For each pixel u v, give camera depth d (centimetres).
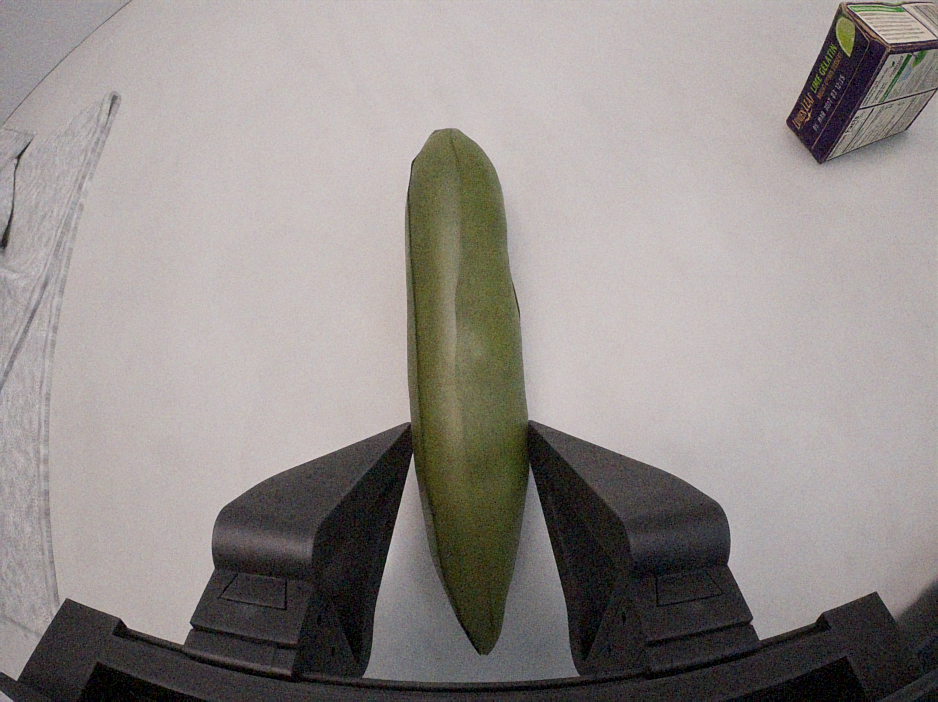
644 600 6.2
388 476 11.4
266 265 18.8
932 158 14.1
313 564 6.6
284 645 5.6
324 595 7.0
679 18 18.8
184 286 19.6
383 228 18.1
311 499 7.9
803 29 17.4
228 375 17.8
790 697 5.7
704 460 13.6
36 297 21.8
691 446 13.9
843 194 14.8
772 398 13.6
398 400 16.1
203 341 18.5
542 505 12.4
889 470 11.8
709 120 16.8
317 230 18.8
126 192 23.0
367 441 11.8
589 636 8.9
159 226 21.3
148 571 16.2
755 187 15.7
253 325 18.2
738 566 12.4
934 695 6.2
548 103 18.4
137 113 25.7
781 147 15.9
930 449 11.5
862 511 11.8
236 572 6.6
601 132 17.5
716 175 16.1
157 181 22.5
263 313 18.2
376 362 16.7
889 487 11.7
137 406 18.5
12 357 21.4
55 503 18.3
